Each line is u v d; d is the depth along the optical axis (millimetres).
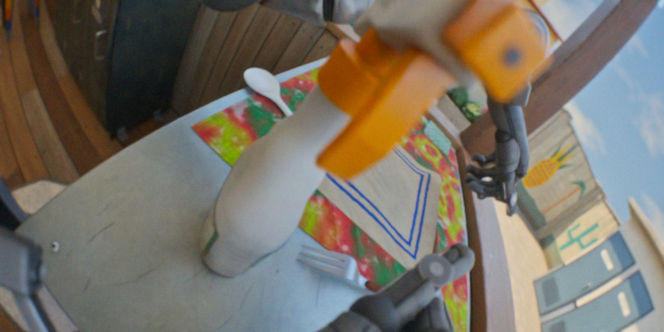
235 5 210
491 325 311
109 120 874
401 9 62
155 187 175
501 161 291
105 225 129
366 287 236
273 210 118
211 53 1040
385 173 415
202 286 156
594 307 2108
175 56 1023
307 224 255
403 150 521
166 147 202
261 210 117
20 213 302
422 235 366
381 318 92
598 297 2159
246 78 325
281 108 339
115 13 538
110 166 154
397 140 65
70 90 863
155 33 791
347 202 309
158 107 1190
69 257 97
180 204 183
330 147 71
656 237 1500
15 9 532
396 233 334
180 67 1146
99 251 117
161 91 1118
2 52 457
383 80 61
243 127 280
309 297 205
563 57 588
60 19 686
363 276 256
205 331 136
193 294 148
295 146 111
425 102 60
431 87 58
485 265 418
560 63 590
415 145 588
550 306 2938
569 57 561
